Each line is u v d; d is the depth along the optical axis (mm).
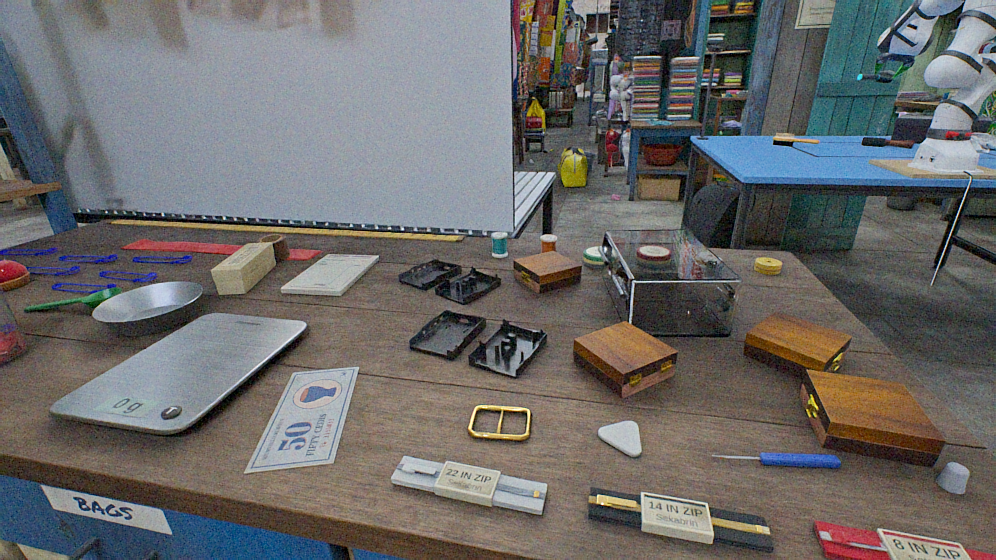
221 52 1159
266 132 1215
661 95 5126
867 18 2627
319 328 647
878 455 405
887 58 2170
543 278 722
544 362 557
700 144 2604
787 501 369
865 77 2239
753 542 330
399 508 371
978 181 1602
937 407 466
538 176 1793
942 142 1671
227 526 421
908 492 374
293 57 1118
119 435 458
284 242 892
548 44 10600
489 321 654
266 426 464
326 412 480
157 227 1133
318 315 683
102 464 423
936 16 1837
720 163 2128
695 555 329
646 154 4518
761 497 373
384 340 613
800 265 814
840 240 3148
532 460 415
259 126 1214
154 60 1215
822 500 369
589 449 425
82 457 431
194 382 506
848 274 2819
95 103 1315
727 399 485
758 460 408
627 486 386
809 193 1739
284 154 1228
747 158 2113
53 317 698
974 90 1613
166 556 467
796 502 368
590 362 524
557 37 11483
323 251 942
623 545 338
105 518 463
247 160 1263
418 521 360
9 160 7608
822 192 1729
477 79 1032
